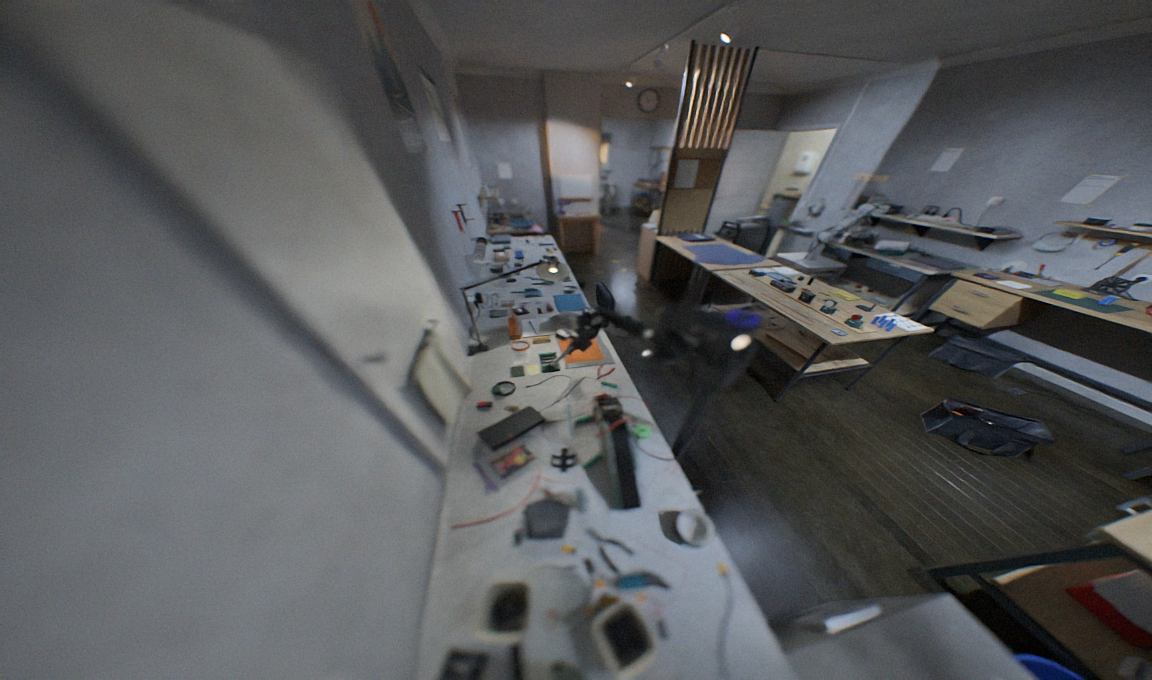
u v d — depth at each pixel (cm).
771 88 391.4
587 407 117.6
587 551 75.8
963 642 66.7
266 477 36.7
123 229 27.7
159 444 27.4
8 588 18.9
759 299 202.4
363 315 60.2
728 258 276.5
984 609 116.6
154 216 30.3
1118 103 191.1
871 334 166.2
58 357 22.6
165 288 30.1
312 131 54.8
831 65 287.6
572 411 115.7
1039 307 223.4
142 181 29.8
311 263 48.2
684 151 288.1
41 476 20.9
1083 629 98.2
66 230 24.2
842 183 357.4
